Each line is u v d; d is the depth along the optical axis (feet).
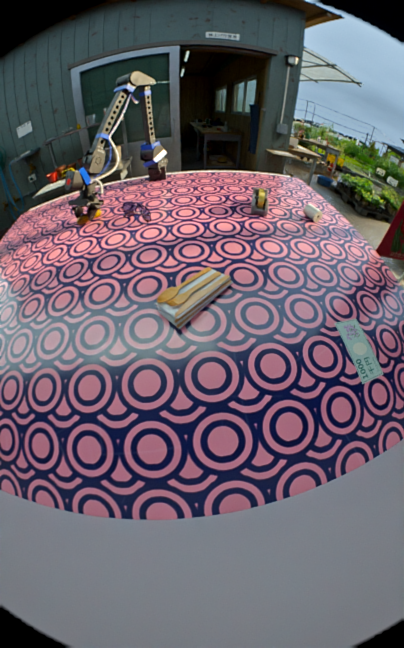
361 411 1.062
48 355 1.194
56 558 0.232
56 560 0.221
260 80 4.442
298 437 1.003
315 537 0.362
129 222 2.030
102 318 1.364
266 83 3.518
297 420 1.053
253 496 0.842
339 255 1.863
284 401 1.112
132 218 2.077
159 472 0.897
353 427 1.013
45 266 1.682
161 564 0.337
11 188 4.546
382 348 1.302
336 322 1.409
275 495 0.840
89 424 0.995
